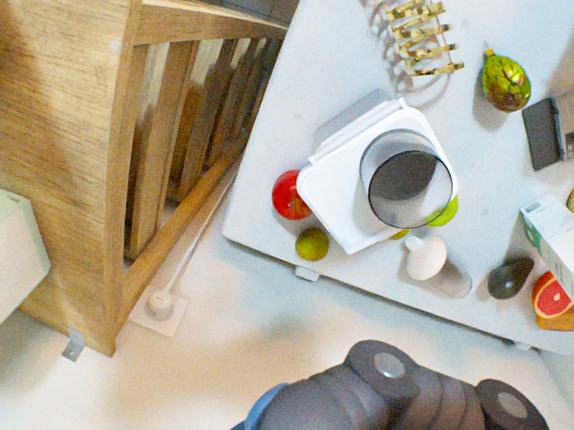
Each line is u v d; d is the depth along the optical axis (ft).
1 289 0.778
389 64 1.275
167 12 0.766
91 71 0.634
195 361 1.554
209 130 2.317
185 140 2.326
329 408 0.173
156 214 1.882
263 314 1.982
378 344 0.251
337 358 1.907
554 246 1.226
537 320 1.874
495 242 1.694
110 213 0.908
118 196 1.054
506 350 2.575
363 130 0.888
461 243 1.728
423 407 0.198
